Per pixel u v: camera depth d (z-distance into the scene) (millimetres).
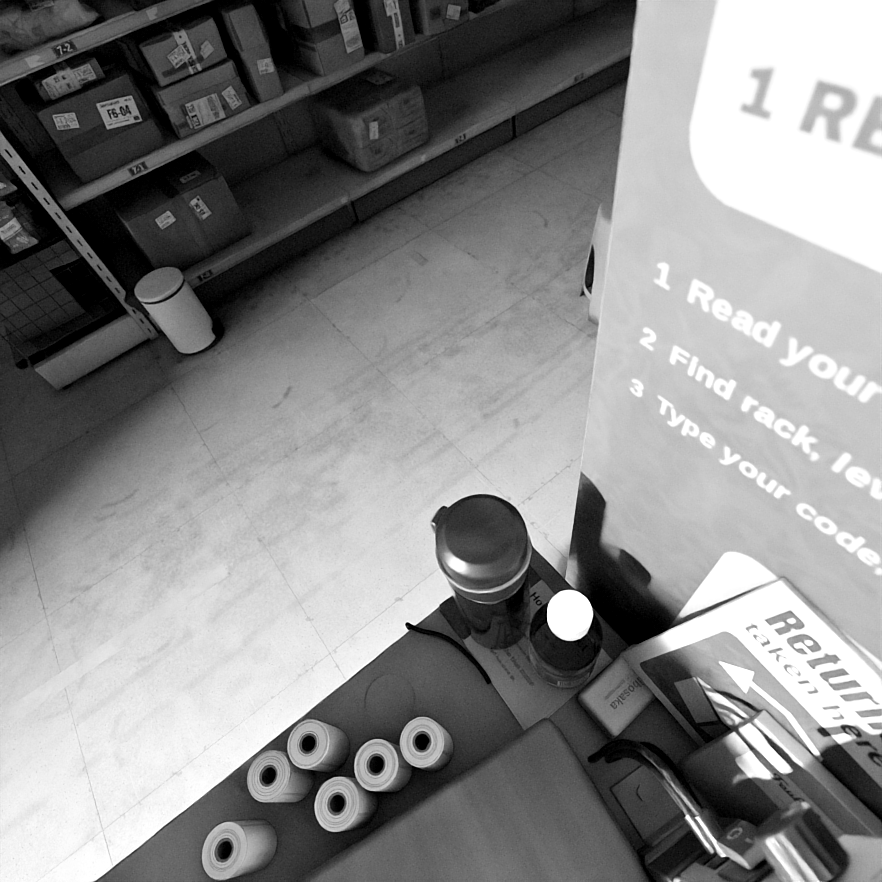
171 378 1931
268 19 1938
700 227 206
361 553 1428
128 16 1482
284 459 1645
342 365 1839
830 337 188
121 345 2015
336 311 2007
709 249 209
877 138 143
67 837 1138
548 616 398
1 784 1219
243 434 1727
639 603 481
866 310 173
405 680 531
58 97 1531
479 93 2512
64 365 1929
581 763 441
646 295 252
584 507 458
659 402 291
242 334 2012
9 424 1922
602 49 2606
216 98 1739
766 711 350
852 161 152
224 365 1928
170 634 1373
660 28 174
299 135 2402
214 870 411
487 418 1621
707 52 166
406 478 1541
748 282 203
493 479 1498
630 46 2585
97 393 1946
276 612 1367
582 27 2798
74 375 1974
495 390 1679
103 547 1557
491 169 2422
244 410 1787
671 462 314
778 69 153
